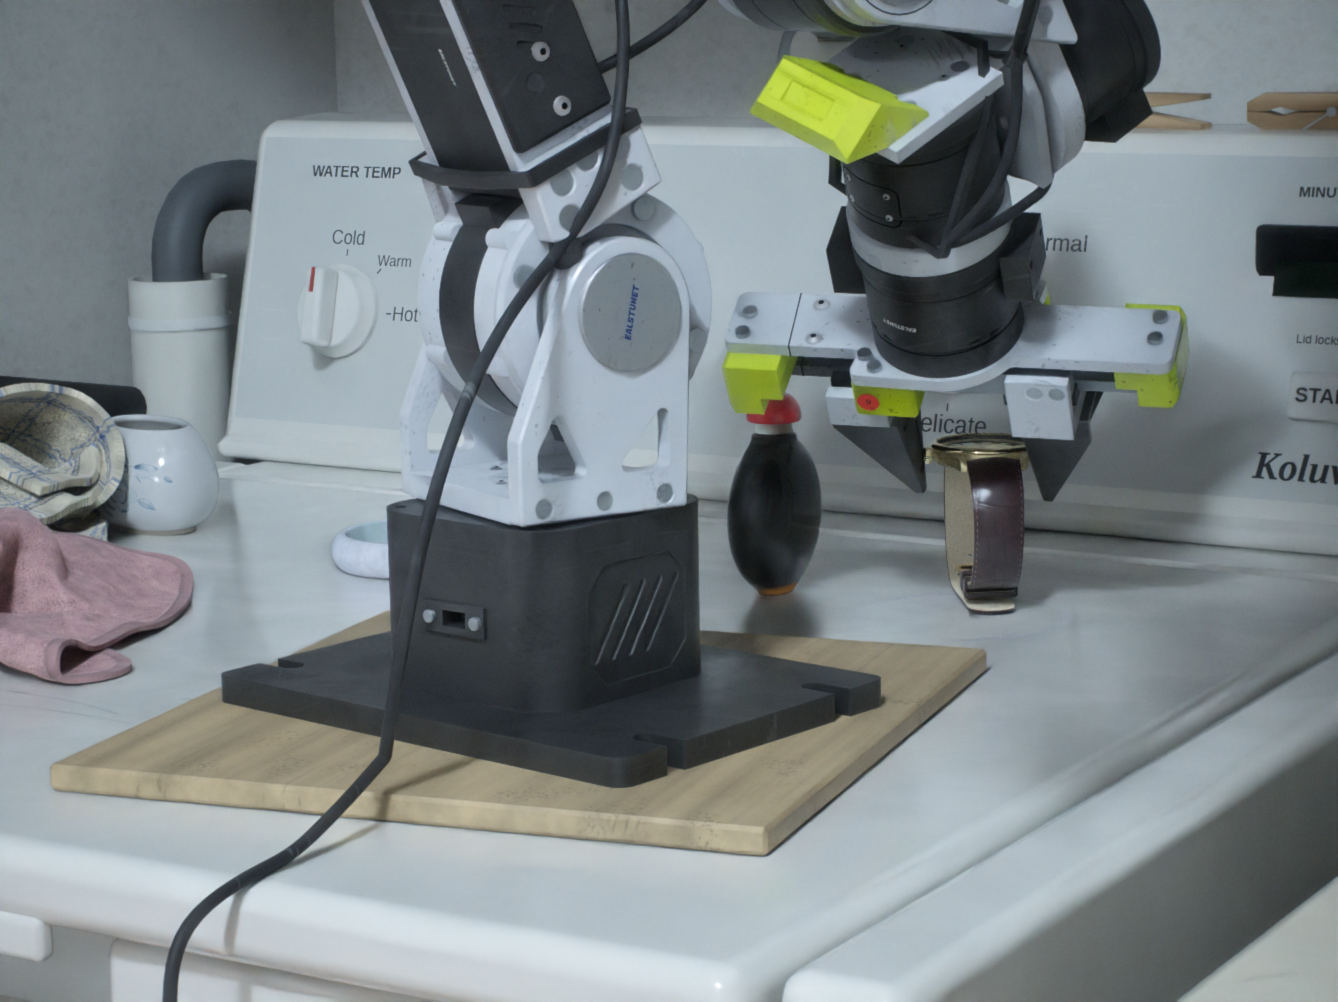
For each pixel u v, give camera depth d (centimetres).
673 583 97.4
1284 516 126.7
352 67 177.6
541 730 92.1
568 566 93.6
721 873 83.5
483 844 86.6
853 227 105.5
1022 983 79.8
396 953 80.6
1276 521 126.7
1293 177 127.6
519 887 82.6
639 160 94.0
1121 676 105.0
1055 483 114.8
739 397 112.3
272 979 84.5
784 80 99.9
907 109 99.1
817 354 110.7
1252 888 94.0
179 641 113.2
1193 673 105.2
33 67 156.9
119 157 163.0
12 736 99.8
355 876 83.9
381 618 112.4
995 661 107.6
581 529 93.7
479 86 91.9
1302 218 127.3
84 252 161.2
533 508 93.4
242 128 171.4
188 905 84.3
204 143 168.8
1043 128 103.9
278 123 156.4
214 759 93.0
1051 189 133.2
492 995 79.2
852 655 105.1
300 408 153.5
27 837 88.3
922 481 117.1
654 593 96.8
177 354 159.1
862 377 109.0
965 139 101.2
